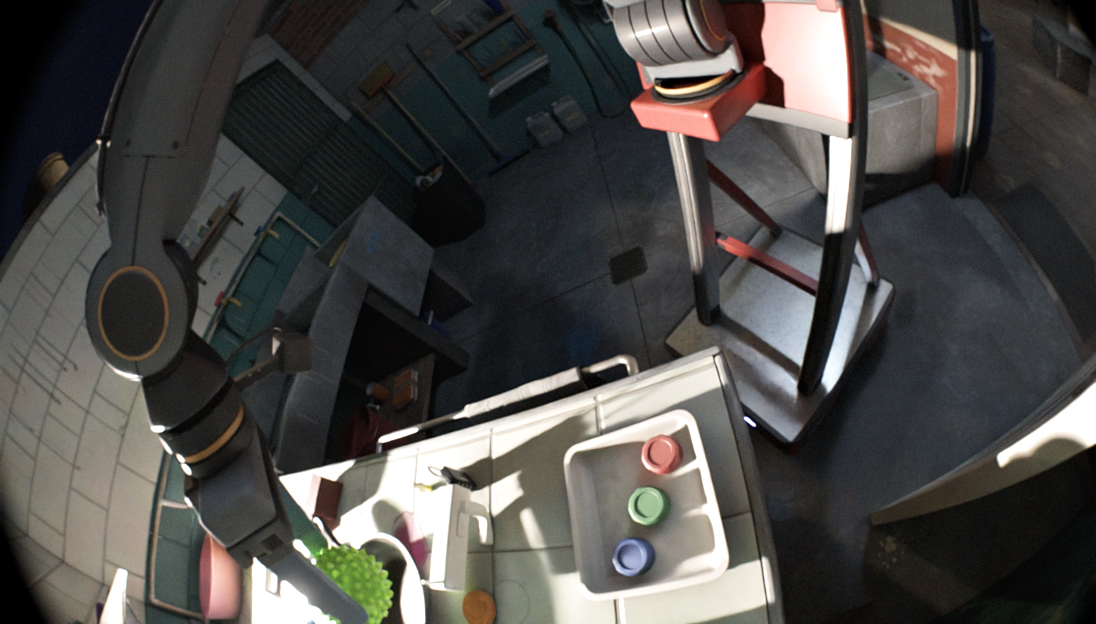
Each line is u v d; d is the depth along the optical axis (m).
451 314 2.230
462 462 0.478
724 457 0.316
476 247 2.511
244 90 1.491
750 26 0.378
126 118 0.068
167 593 0.562
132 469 0.657
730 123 0.435
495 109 2.633
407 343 1.708
